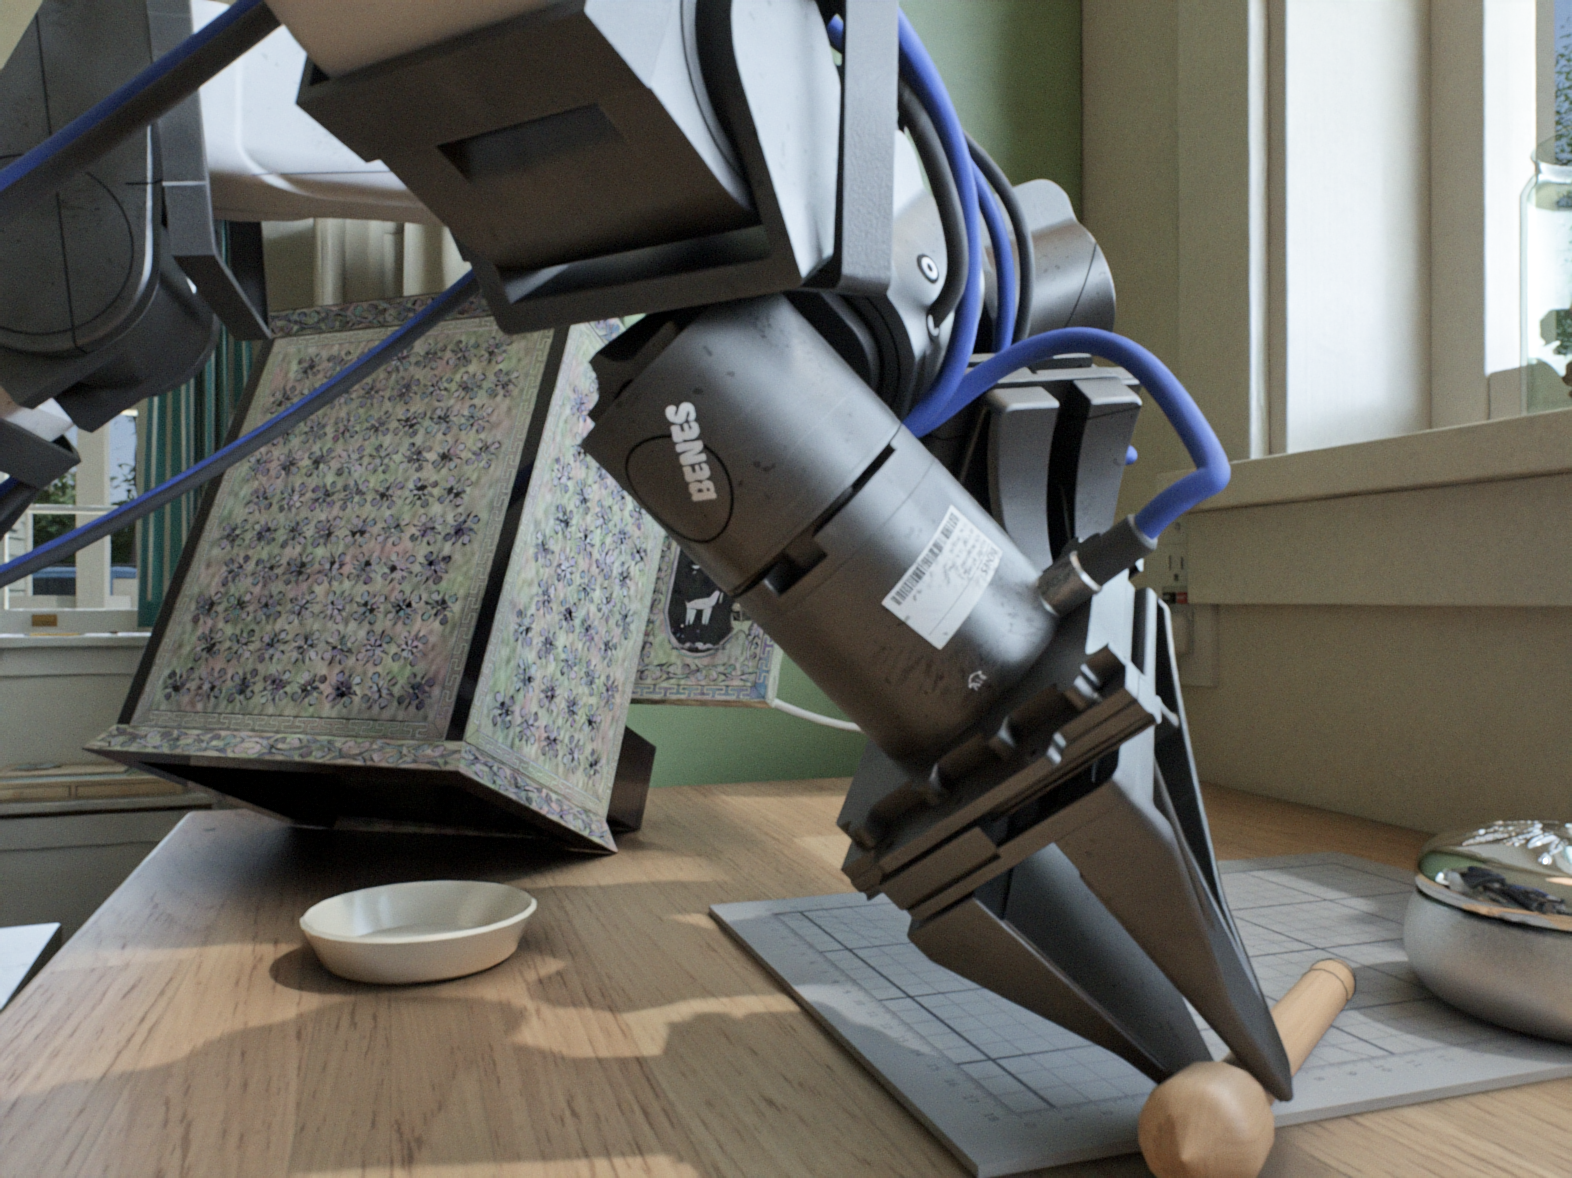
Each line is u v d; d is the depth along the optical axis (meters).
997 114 0.894
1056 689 0.241
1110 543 0.257
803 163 0.223
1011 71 0.898
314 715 0.489
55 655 3.133
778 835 0.602
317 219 2.950
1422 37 0.744
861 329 0.288
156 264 0.367
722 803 0.696
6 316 0.351
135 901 0.473
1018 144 0.900
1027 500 0.357
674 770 0.815
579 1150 0.260
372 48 0.202
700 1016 0.342
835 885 0.498
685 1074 0.301
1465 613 0.593
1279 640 0.717
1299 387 0.713
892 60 0.232
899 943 0.404
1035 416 0.347
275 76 0.385
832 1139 0.265
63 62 0.355
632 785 0.606
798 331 0.257
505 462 0.512
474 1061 0.310
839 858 0.549
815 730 0.847
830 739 0.851
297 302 3.337
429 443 0.533
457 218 0.239
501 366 0.538
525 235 0.239
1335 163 0.722
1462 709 0.594
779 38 0.216
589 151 0.213
